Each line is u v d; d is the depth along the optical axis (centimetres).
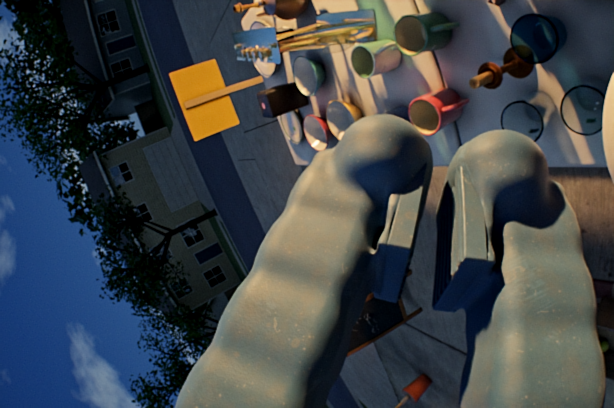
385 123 8.0
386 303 223.7
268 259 6.8
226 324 5.7
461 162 7.8
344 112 89.9
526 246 6.0
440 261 8.6
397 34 53.0
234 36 69.1
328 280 6.2
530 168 6.4
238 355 5.2
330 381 5.9
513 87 46.4
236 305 6.0
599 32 30.0
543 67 40.2
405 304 258.8
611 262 91.4
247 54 63.7
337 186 8.1
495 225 6.7
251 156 457.4
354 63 66.5
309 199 8.0
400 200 7.2
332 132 91.2
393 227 6.7
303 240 7.0
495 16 43.1
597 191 91.0
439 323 224.2
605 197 88.5
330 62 87.1
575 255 5.5
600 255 95.7
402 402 265.7
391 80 70.8
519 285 5.3
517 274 5.5
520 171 6.4
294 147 133.7
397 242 6.4
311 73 95.7
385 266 7.1
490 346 5.2
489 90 50.8
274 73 115.8
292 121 121.9
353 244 6.8
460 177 7.6
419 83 64.2
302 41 63.8
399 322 230.7
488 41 46.5
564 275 5.2
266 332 5.4
